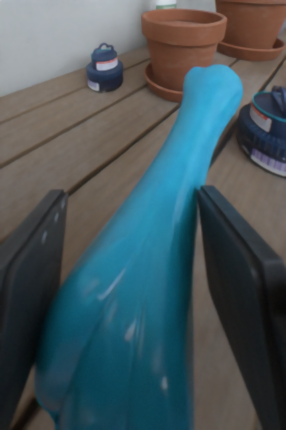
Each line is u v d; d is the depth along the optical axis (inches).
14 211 5.48
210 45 9.22
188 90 4.99
